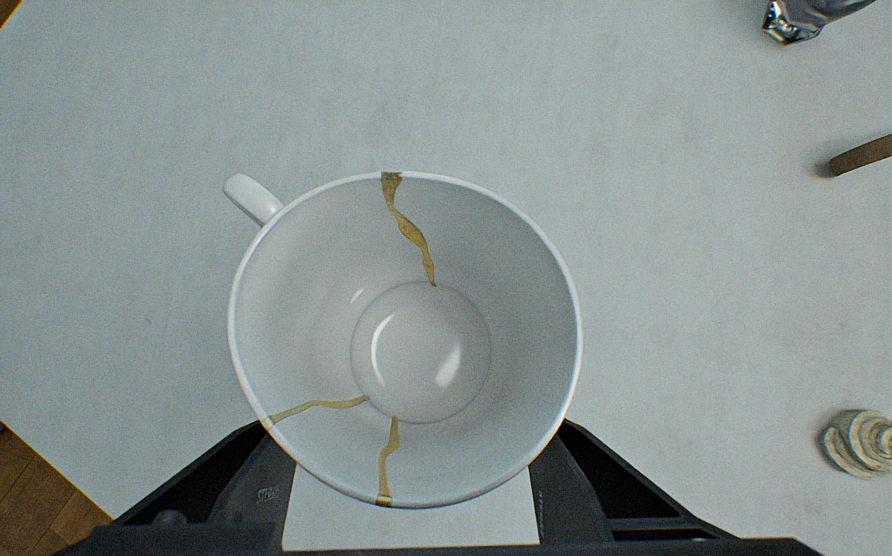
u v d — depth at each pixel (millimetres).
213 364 414
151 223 437
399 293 182
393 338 181
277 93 442
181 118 448
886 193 378
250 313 102
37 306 438
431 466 115
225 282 423
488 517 375
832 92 392
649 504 93
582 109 411
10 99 469
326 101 436
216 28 457
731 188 390
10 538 1246
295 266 116
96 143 454
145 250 434
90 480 411
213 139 442
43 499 1251
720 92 401
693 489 364
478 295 167
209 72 451
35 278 441
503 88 420
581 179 403
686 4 414
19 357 433
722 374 372
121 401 418
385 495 89
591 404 379
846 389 362
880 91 388
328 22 446
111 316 429
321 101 436
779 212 384
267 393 98
